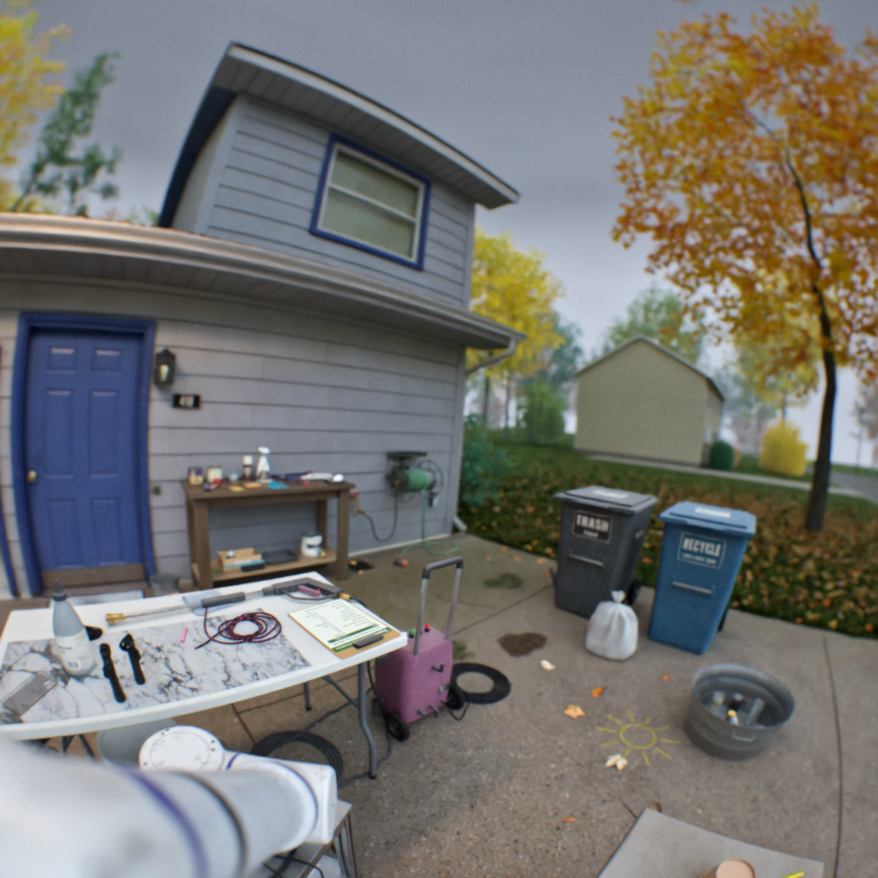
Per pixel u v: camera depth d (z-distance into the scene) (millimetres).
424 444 4219
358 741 1365
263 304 2807
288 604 1242
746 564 3602
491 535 4652
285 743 1278
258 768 404
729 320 6123
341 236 3146
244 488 2517
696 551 2031
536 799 1063
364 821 939
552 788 1115
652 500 2690
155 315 2238
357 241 3305
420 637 1417
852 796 551
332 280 2525
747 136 5019
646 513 2618
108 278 1923
